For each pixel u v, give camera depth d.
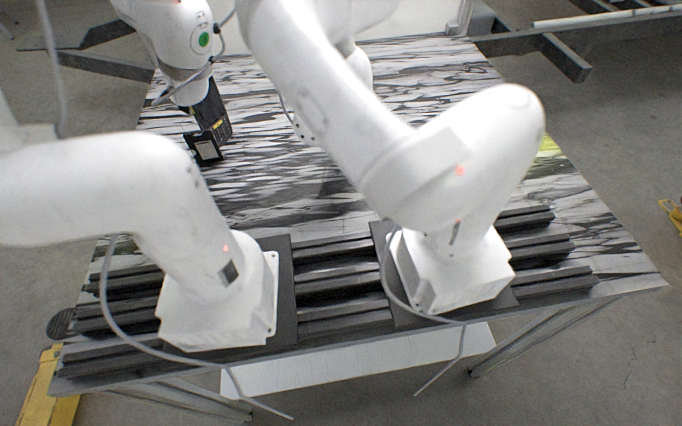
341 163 0.257
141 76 1.762
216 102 0.651
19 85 2.457
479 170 0.230
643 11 1.774
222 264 0.348
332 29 0.286
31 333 1.346
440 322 0.471
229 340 0.395
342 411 1.154
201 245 0.306
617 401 1.151
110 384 0.435
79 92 2.381
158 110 0.788
